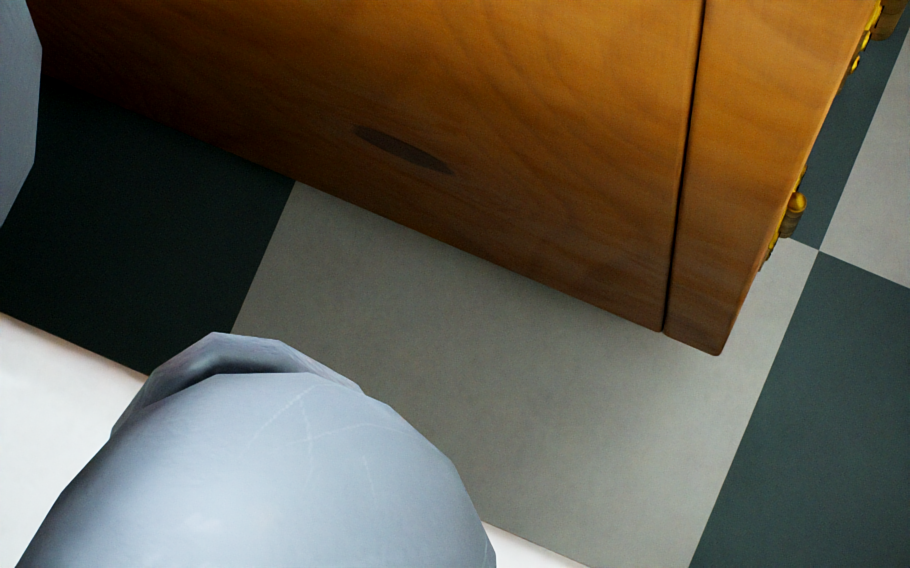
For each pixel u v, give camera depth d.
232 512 0.091
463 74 0.504
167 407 0.096
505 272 0.996
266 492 0.092
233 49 0.617
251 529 0.091
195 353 0.103
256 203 1.006
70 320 1.006
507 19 0.426
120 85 0.832
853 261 0.988
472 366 0.993
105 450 0.096
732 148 0.456
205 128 0.854
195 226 1.007
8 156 0.088
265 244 1.004
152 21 0.631
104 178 1.011
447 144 0.623
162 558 0.091
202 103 0.777
